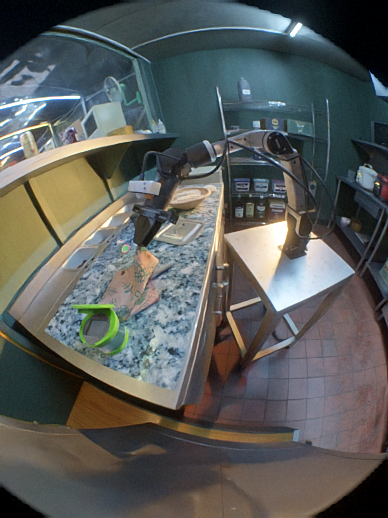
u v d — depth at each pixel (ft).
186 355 0.924
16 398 1.126
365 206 2.844
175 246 1.756
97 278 1.632
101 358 0.974
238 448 1.049
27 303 1.548
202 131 5.041
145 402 2.857
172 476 0.439
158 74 3.233
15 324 1.540
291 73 1.791
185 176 1.142
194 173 3.782
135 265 1.247
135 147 3.841
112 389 3.116
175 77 3.308
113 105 3.718
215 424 2.057
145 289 1.365
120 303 1.270
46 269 1.847
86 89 3.713
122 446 0.696
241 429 1.725
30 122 3.937
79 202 2.616
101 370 0.917
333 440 1.065
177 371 0.851
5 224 1.340
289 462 0.497
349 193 4.362
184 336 1.010
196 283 1.319
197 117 4.615
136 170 4.245
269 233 2.040
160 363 0.904
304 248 1.508
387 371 1.283
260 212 5.964
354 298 3.220
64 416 1.875
